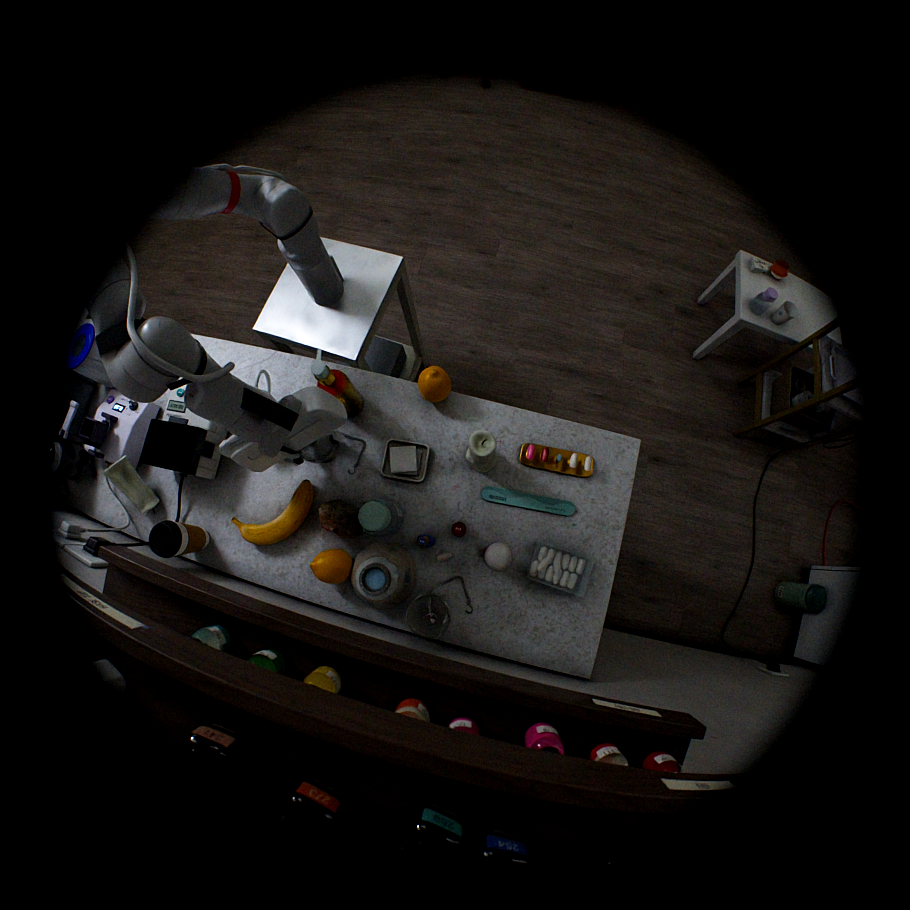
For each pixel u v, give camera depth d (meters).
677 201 1.703
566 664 0.634
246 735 0.169
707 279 1.626
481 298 1.618
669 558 1.434
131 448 0.668
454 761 0.163
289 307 0.913
